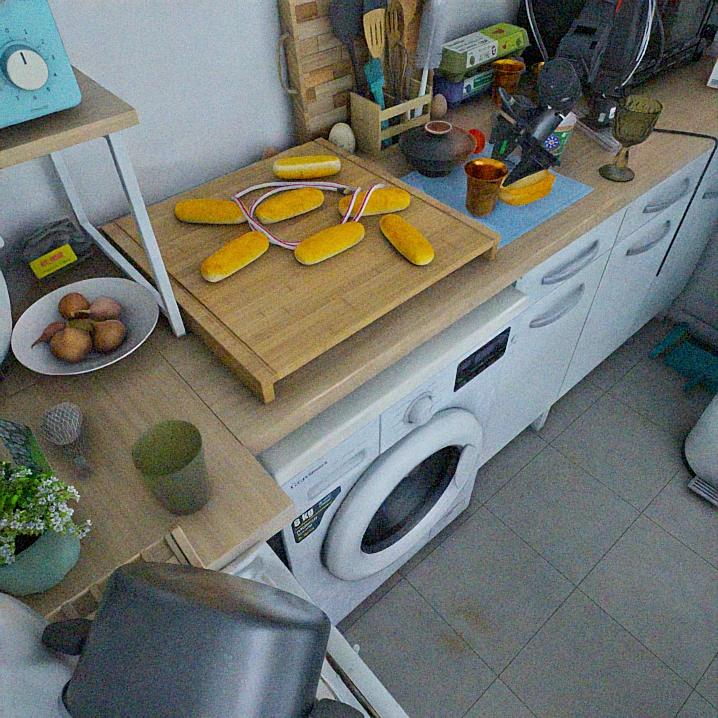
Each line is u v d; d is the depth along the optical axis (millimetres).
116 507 718
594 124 1359
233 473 750
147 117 1089
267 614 349
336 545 1098
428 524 1381
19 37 577
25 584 617
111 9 952
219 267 920
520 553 1624
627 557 1613
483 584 1565
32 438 595
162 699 315
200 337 908
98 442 786
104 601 361
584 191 1212
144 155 1125
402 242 962
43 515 612
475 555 1622
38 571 613
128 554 676
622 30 1173
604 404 1987
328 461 917
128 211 1167
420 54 1269
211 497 726
